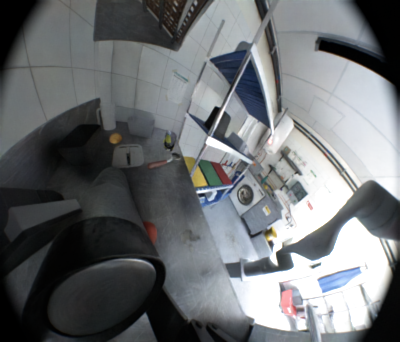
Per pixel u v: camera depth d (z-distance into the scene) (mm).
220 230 1343
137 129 414
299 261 867
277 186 1352
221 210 1676
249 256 1195
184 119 656
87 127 182
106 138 297
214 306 133
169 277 154
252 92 417
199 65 437
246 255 1190
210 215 1461
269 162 1517
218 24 231
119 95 348
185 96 583
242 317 113
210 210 1538
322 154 517
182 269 181
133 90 382
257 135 1438
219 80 563
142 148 402
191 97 548
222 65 363
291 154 986
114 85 289
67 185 96
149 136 483
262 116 605
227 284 187
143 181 294
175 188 357
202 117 786
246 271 351
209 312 119
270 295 698
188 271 183
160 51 293
